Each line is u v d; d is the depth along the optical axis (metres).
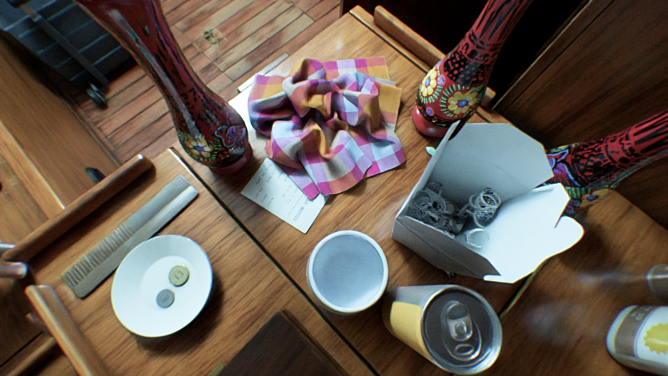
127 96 1.314
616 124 0.350
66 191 0.648
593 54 0.319
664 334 0.294
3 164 0.624
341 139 0.392
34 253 0.358
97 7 0.170
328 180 0.395
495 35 0.268
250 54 1.394
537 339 0.347
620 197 0.402
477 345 0.206
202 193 0.394
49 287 0.348
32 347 0.522
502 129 0.261
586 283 0.368
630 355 0.316
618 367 0.340
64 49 1.081
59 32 1.060
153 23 0.197
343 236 0.338
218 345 0.340
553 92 0.378
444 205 0.375
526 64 1.219
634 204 0.401
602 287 0.366
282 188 0.397
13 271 0.525
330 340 0.343
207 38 1.420
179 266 0.355
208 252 0.371
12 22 1.173
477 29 0.274
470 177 0.338
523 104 0.420
